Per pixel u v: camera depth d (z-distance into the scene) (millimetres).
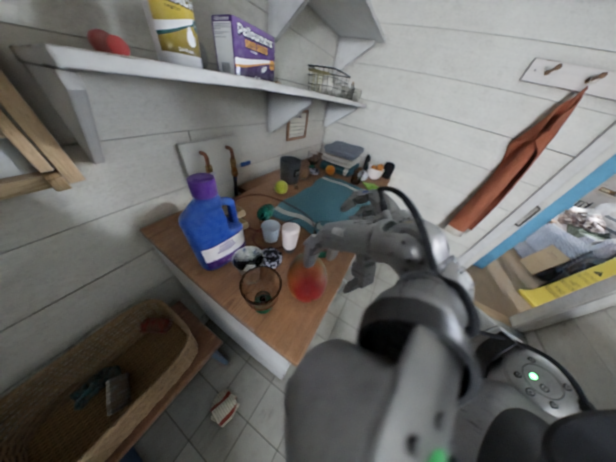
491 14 672
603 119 657
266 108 770
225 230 418
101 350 529
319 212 767
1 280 318
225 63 390
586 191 1217
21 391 383
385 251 170
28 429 405
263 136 844
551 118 714
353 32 857
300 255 459
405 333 91
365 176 1121
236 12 478
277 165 1064
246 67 408
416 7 775
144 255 584
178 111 482
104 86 335
